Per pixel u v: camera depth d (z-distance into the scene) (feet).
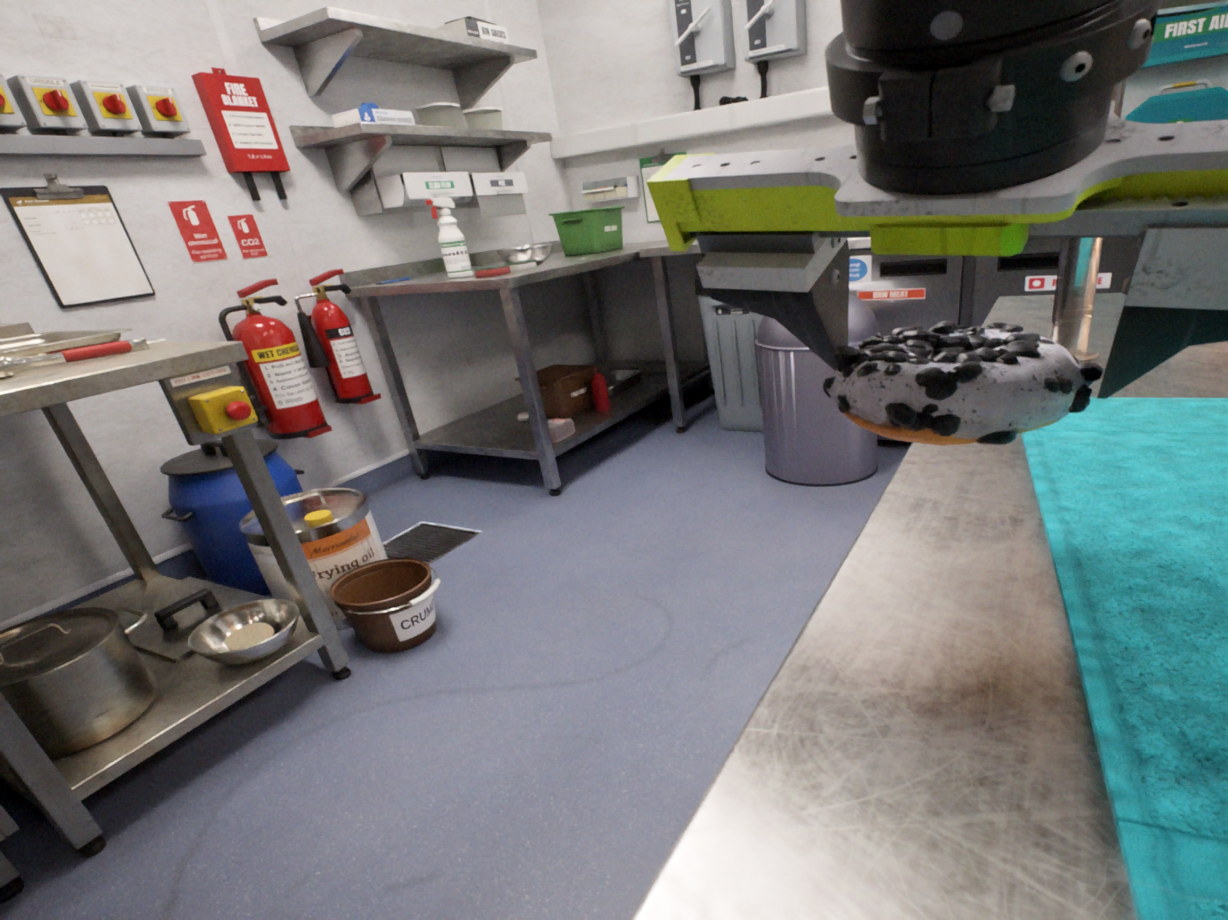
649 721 4.251
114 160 5.835
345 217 7.748
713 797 0.574
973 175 0.543
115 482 6.096
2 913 3.443
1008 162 0.530
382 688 4.845
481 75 8.657
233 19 6.520
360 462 8.268
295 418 6.868
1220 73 7.085
